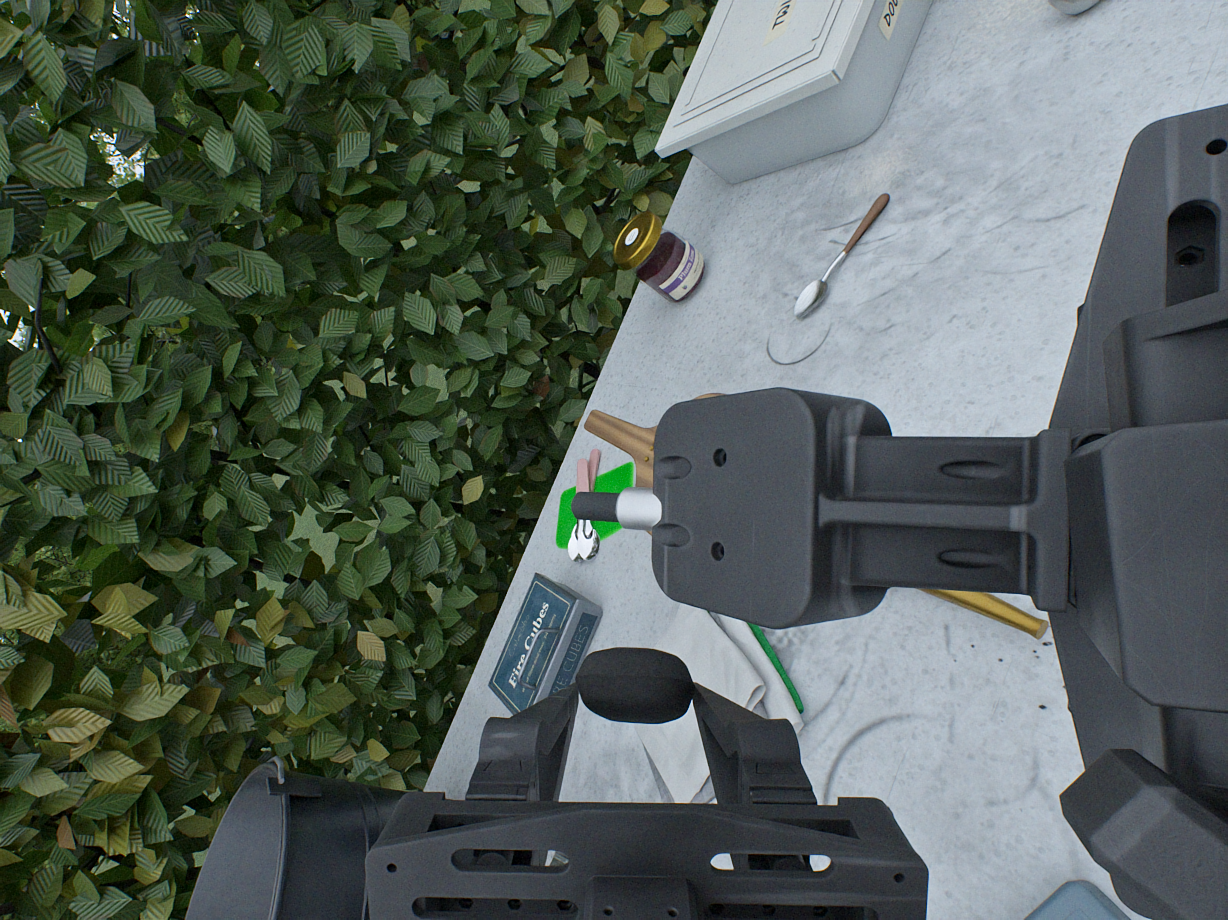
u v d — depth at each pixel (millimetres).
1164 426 59
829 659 459
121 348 666
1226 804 61
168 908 775
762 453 115
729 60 682
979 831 354
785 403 111
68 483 654
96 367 655
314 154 744
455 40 1412
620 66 901
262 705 833
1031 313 438
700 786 484
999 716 366
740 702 470
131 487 689
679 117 724
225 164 655
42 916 726
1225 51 403
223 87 658
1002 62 535
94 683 671
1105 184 431
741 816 156
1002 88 525
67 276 646
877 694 424
